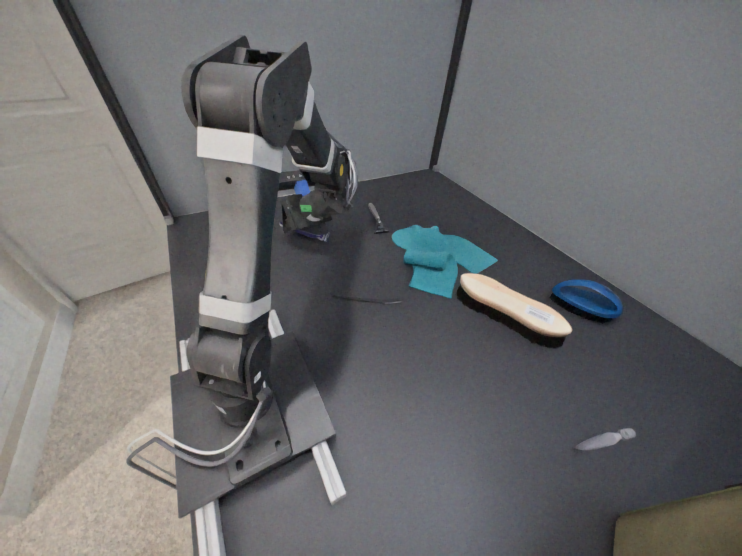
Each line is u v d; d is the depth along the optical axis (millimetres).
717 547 236
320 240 740
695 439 437
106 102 570
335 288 621
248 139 259
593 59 589
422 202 910
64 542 863
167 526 901
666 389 493
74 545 859
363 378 478
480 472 390
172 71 601
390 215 844
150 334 1388
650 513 313
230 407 347
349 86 783
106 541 869
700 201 517
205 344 316
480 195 947
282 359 465
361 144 908
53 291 1337
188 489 339
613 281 678
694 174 513
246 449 363
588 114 624
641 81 537
